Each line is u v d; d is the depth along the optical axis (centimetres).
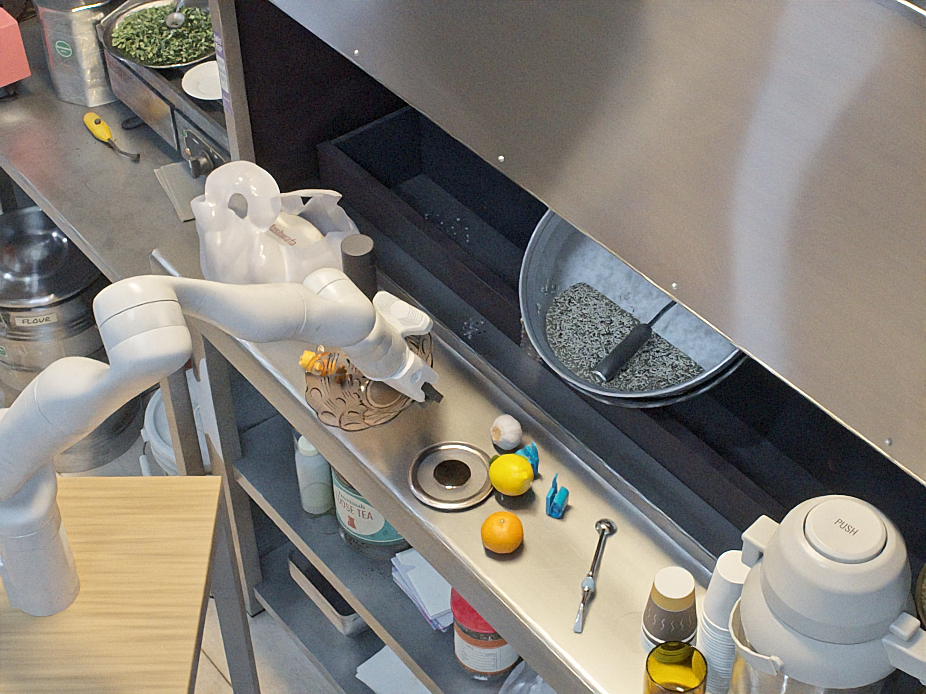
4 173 362.4
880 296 152.1
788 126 151.5
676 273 176.8
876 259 150.3
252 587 323.6
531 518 223.7
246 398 299.6
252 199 248.3
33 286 328.3
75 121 318.0
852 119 144.2
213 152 287.5
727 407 245.5
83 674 214.2
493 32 185.3
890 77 138.0
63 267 332.4
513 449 233.5
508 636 216.0
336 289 196.8
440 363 247.2
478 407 240.0
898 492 220.9
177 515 234.7
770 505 211.0
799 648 167.7
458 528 222.6
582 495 226.7
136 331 170.3
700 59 157.4
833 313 158.5
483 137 197.6
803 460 235.6
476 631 251.9
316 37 261.7
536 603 212.7
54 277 330.3
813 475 235.2
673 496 222.4
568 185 186.7
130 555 229.3
